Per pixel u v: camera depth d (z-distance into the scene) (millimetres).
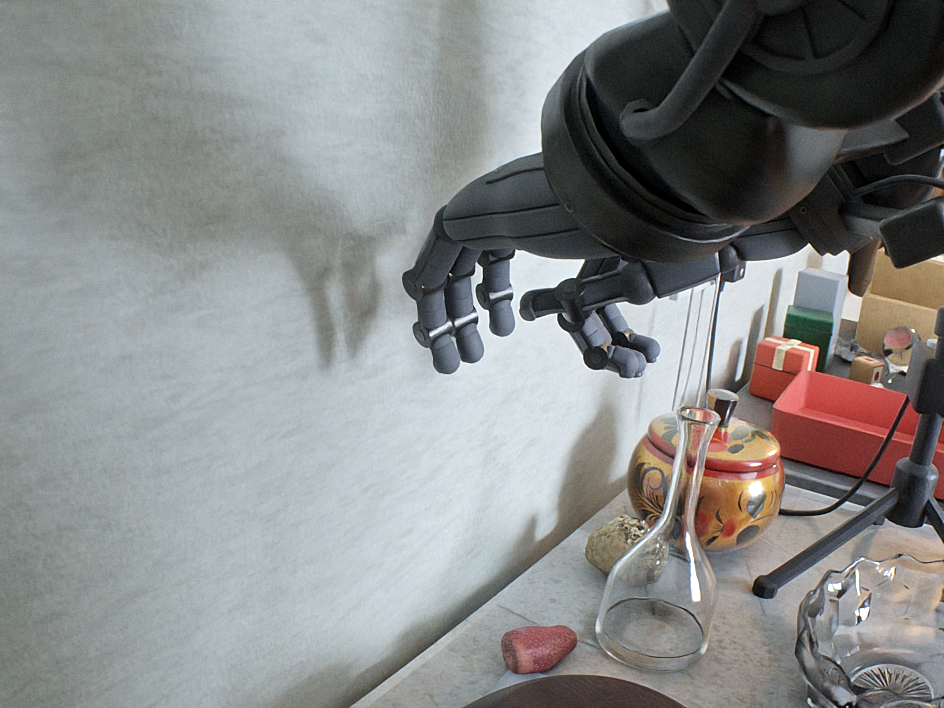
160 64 260
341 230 357
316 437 374
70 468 267
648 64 178
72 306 255
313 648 408
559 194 221
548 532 627
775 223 337
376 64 350
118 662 300
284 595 379
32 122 227
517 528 578
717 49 141
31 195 233
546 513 615
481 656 466
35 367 248
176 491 310
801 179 185
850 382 882
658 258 216
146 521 300
